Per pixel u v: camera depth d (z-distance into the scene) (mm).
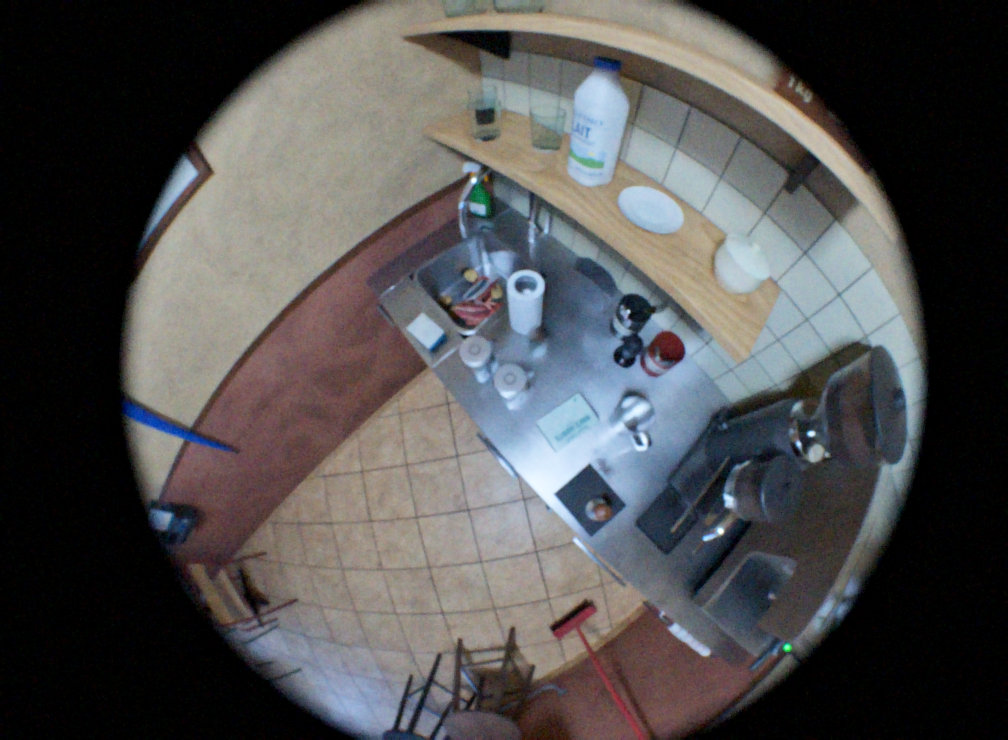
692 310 409
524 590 1335
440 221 947
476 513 1484
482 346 676
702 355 746
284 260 603
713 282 413
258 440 936
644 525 649
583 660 1093
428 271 935
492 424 745
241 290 539
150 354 328
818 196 240
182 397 498
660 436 727
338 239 703
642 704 551
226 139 237
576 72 394
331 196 583
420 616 1263
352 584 1306
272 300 652
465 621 1263
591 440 728
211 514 834
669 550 619
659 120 376
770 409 474
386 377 1431
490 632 1240
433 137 598
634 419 737
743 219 397
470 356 669
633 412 743
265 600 1144
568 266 899
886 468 256
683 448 714
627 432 651
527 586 1344
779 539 442
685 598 572
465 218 663
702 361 761
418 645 1186
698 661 605
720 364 703
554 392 770
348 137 483
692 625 536
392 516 1468
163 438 454
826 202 233
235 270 487
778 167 267
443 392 1704
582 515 664
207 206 308
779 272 398
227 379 645
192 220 292
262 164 364
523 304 673
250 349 674
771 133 236
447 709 906
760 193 331
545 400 763
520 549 1417
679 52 137
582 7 236
